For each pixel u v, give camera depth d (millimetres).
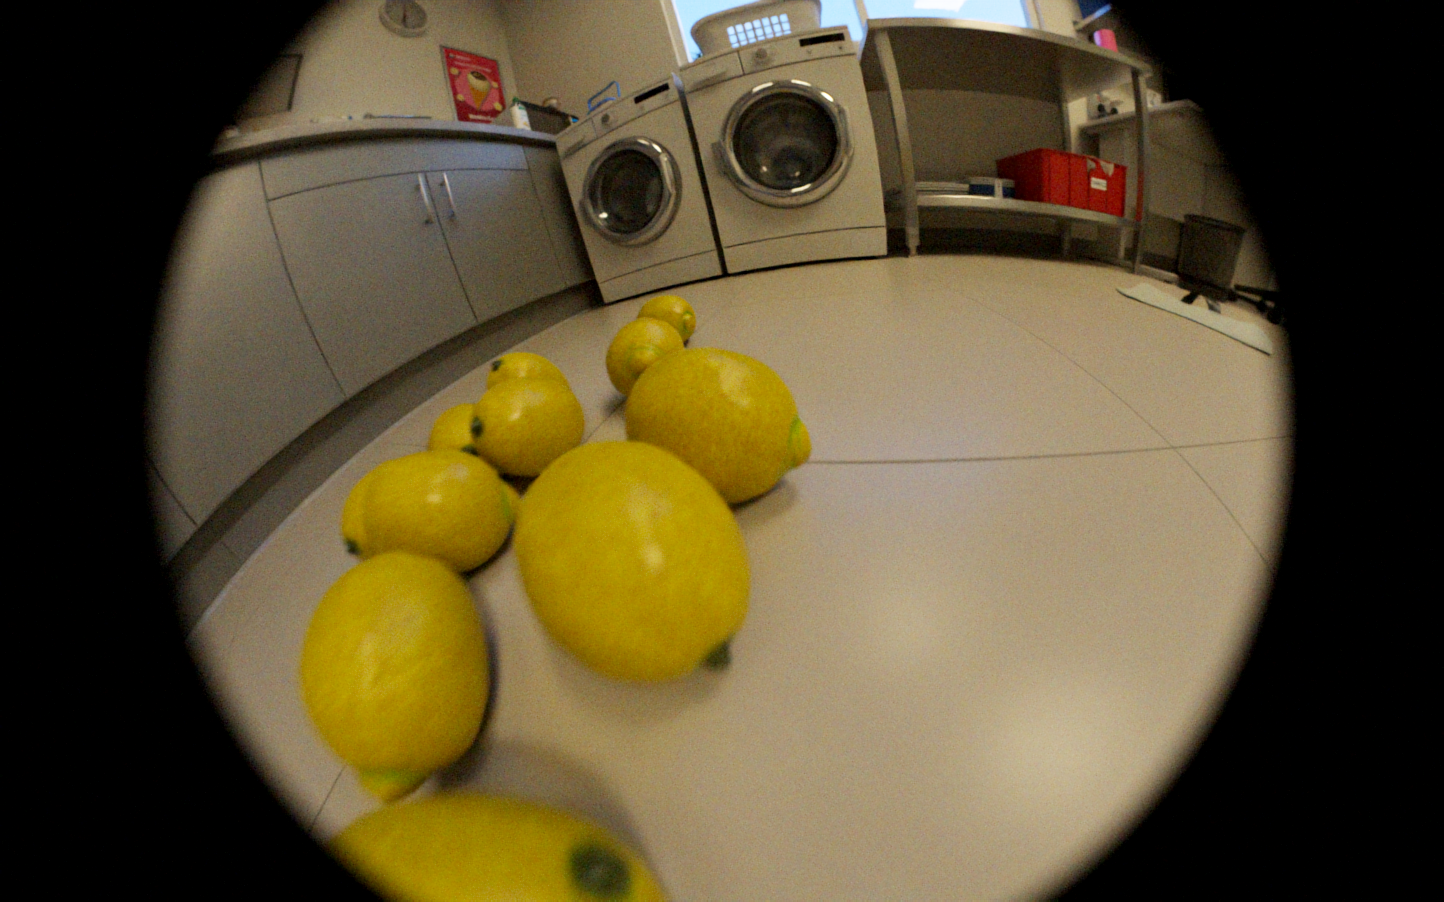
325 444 406
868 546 111
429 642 56
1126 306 245
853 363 250
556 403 188
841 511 129
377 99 416
